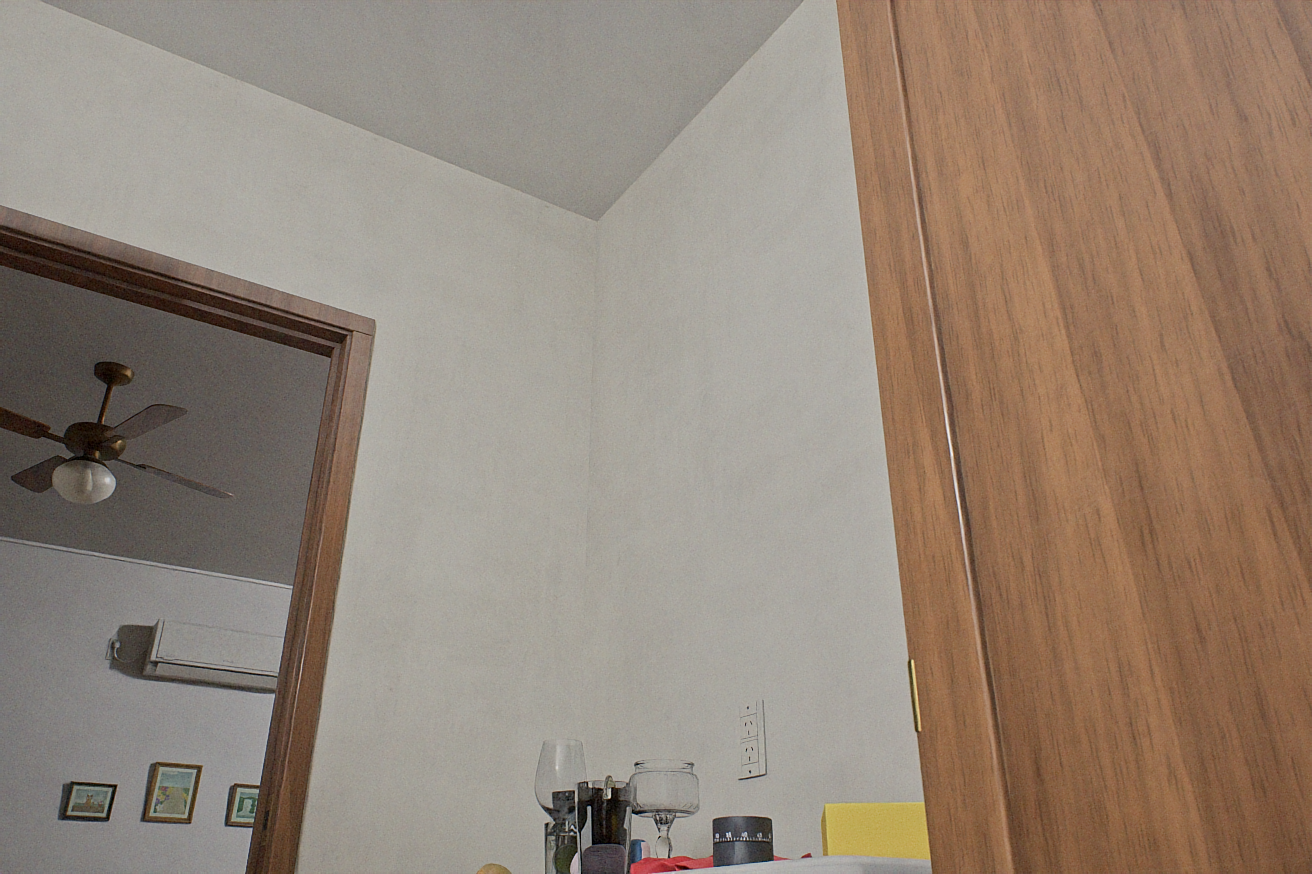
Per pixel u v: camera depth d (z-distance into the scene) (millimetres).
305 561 2073
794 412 1839
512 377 2471
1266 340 516
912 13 836
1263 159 542
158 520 5340
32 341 3764
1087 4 675
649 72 2346
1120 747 529
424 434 2280
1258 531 496
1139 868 505
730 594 1868
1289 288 513
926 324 721
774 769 1649
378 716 1990
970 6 776
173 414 3557
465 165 2624
